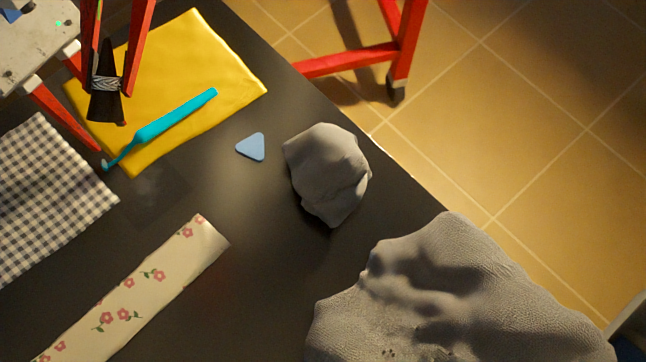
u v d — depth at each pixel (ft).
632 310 4.535
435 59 5.939
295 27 6.038
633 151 5.634
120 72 3.032
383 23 6.075
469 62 5.936
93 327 2.588
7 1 2.283
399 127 5.672
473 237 2.621
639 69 5.946
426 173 5.513
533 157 5.590
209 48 3.090
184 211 2.789
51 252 2.702
